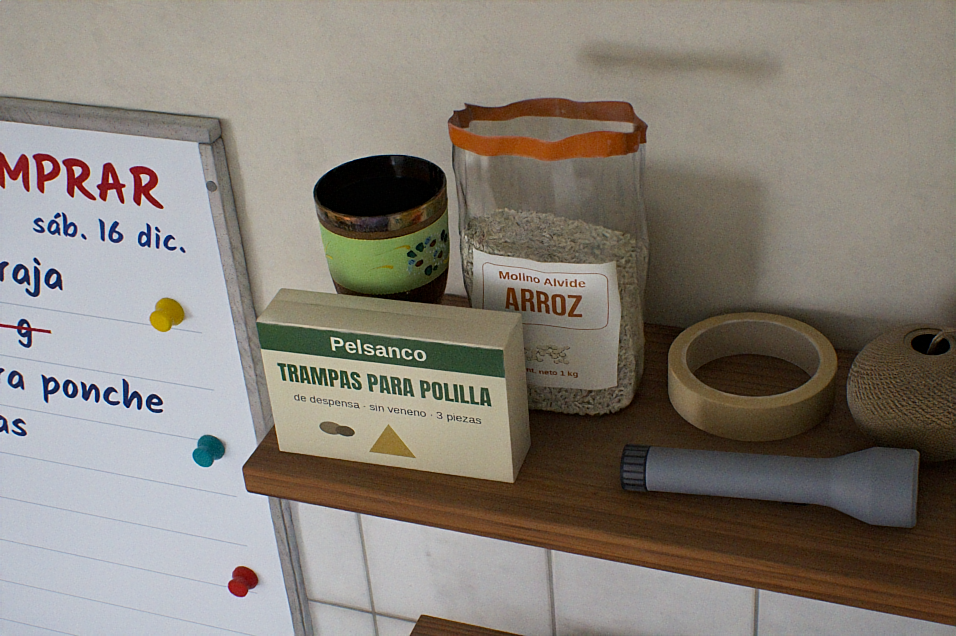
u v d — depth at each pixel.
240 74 0.959
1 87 1.033
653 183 0.901
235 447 1.133
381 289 0.841
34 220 1.074
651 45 0.852
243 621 1.246
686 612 1.080
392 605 1.185
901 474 0.759
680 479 0.799
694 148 0.879
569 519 0.805
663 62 0.855
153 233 1.042
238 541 1.192
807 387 0.847
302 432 0.857
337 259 0.842
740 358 0.915
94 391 1.152
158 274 1.062
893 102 0.822
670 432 0.860
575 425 0.872
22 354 1.157
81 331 1.121
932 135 0.825
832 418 0.861
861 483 0.765
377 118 0.942
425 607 1.173
